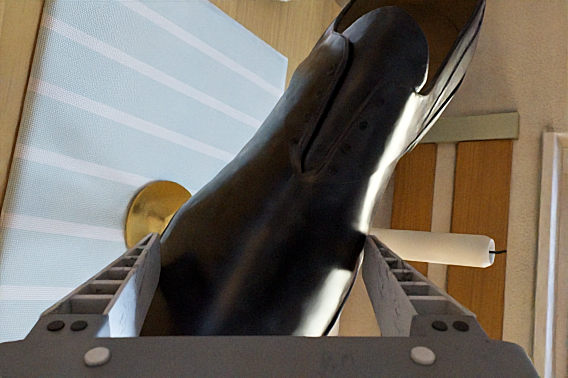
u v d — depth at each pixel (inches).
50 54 15.01
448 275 43.63
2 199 14.00
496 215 42.22
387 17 7.03
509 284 41.57
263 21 23.40
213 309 7.37
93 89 16.17
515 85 44.44
